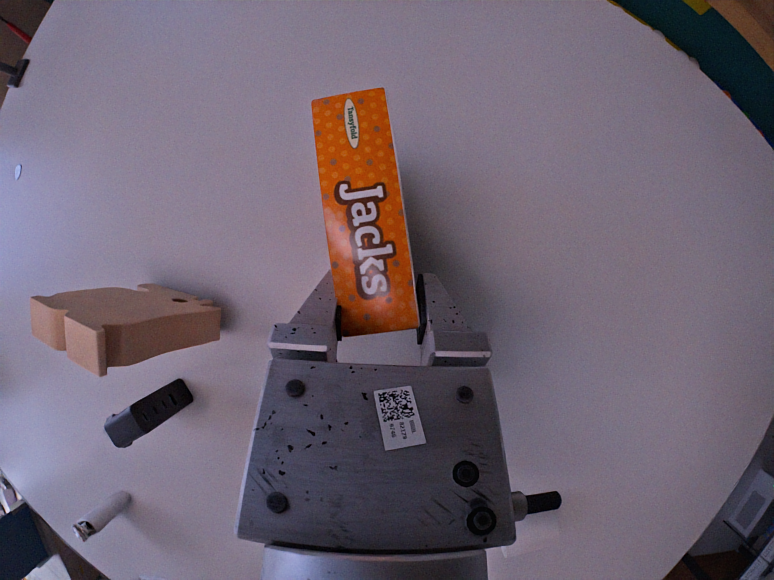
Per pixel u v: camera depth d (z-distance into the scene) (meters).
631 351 0.272
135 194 0.282
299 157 0.270
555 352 0.276
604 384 0.277
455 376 0.108
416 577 0.053
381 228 0.135
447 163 0.264
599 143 0.253
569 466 0.288
